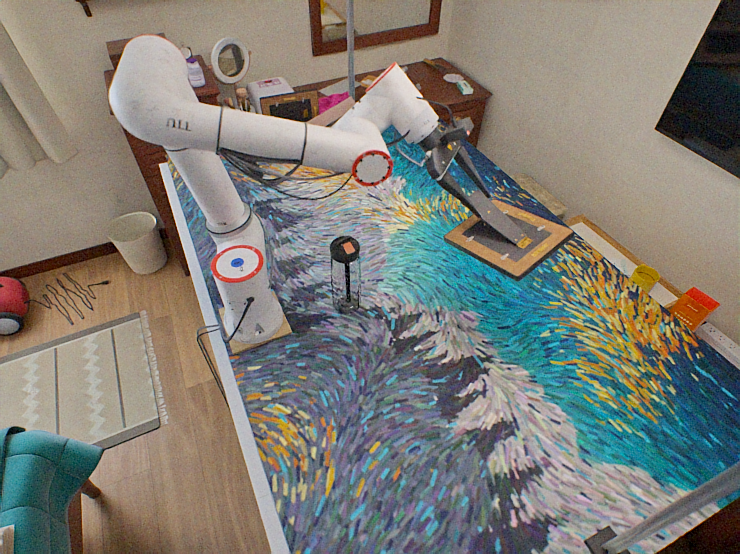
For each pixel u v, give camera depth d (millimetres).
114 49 1847
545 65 2022
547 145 2158
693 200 1600
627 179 1817
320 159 820
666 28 1507
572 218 1960
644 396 1027
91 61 1980
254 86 2218
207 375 2104
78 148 2200
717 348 1577
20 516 1198
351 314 1194
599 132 1870
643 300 1216
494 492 892
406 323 1172
